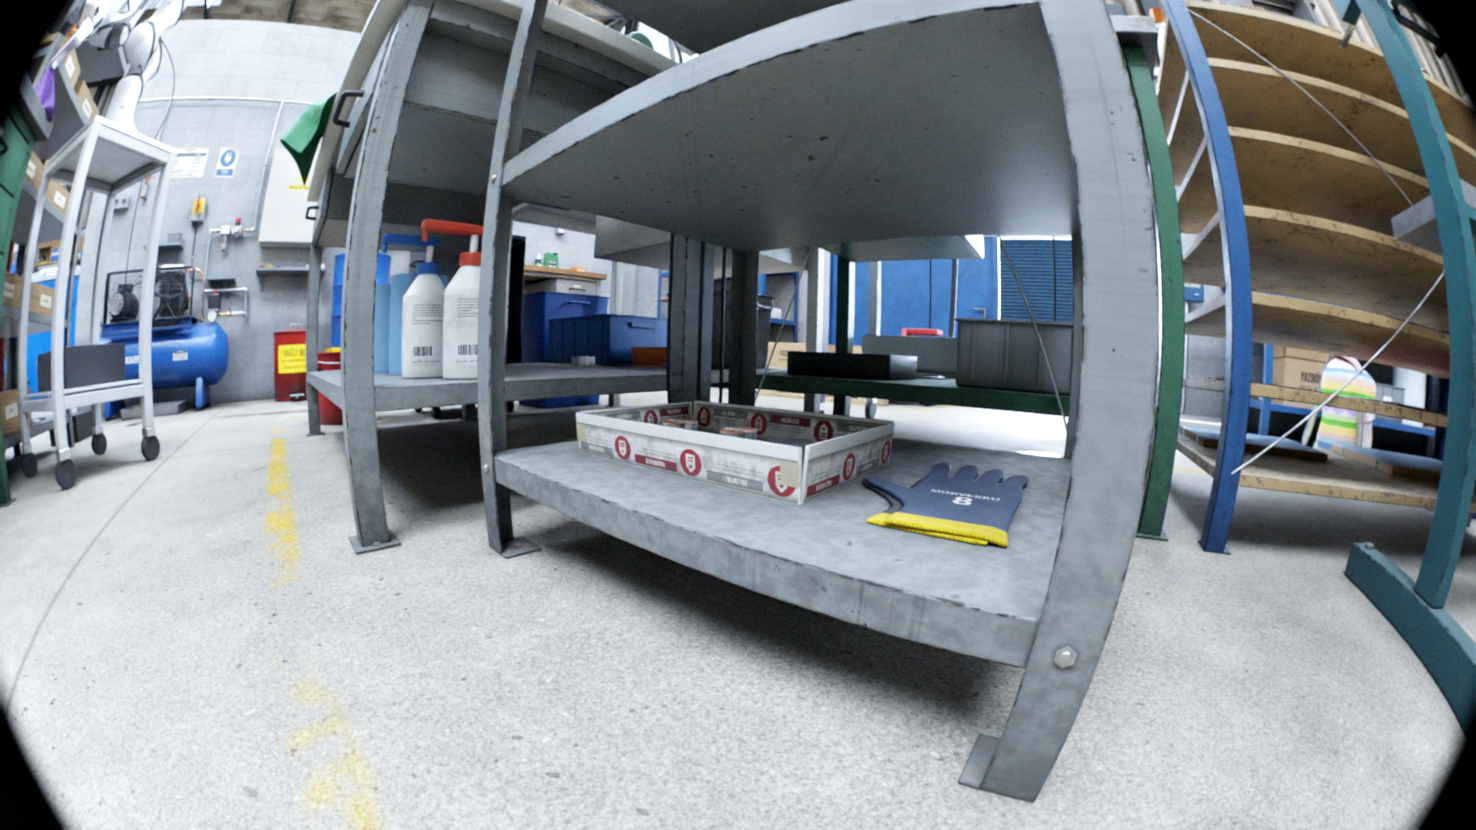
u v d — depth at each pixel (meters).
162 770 0.076
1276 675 0.198
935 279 3.059
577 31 0.579
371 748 0.196
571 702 0.289
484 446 0.518
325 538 0.483
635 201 0.564
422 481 0.795
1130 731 0.216
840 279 1.369
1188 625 0.321
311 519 0.533
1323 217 0.418
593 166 0.439
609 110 0.349
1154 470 0.557
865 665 0.348
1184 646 0.291
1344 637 0.182
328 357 1.282
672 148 0.403
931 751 0.245
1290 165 0.351
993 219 0.541
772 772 0.237
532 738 0.247
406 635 0.329
